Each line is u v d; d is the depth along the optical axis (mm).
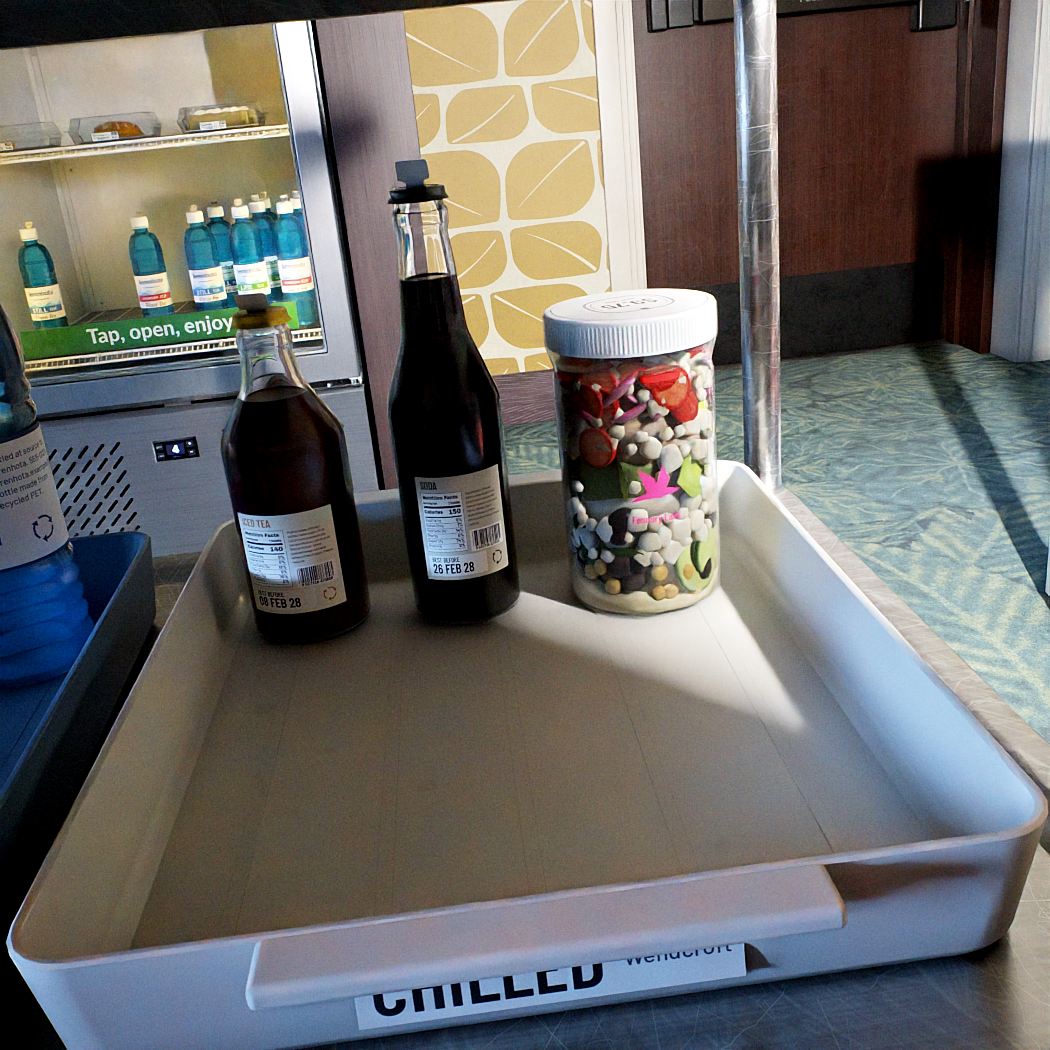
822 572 528
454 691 535
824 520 2226
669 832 418
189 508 2168
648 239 3324
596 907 316
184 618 548
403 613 624
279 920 393
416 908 392
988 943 349
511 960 302
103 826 403
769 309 693
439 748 489
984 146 3173
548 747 481
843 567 617
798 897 312
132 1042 330
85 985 317
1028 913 368
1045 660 1634
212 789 475
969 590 1872
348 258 2149
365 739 502
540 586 642
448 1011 333
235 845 436
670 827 421
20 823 413
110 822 410
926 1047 322
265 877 416
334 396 2120
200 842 440
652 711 501
